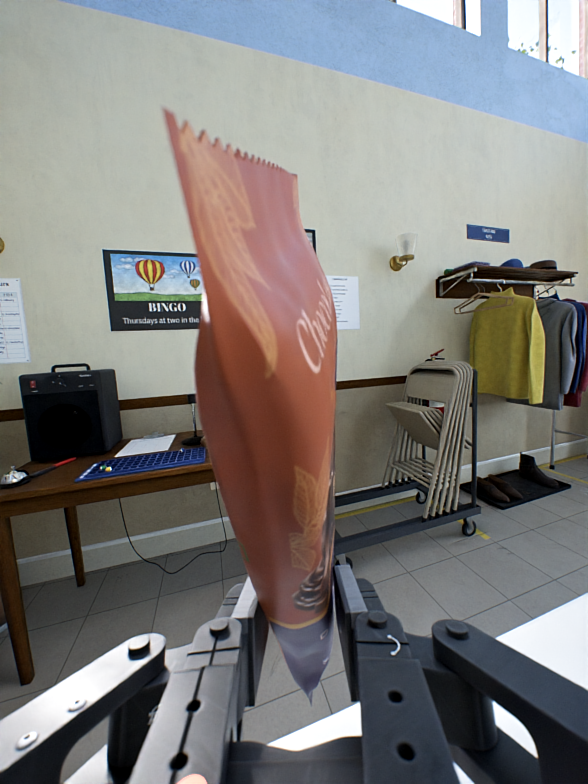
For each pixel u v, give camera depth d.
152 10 1.480
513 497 2.087
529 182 2.380
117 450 1.347
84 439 1.252
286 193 0.064
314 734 0.299
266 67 1.676
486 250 2.289
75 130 1.422
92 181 1.461
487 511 1.960
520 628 0.401
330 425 0.058
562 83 2.418
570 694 0.051
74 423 1.236
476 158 2.193
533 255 2.454
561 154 2.473
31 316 1.427
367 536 1.514
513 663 0.059
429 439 1.754
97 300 1.509
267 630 0.107
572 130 2.494
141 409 1.613
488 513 1.936
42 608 1.345
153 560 1.650
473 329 2.168
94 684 0.059
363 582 0.108
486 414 2.422
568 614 0.415
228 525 1.804
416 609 1.248
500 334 1.993
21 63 1.335
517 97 2.275
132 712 0.062
